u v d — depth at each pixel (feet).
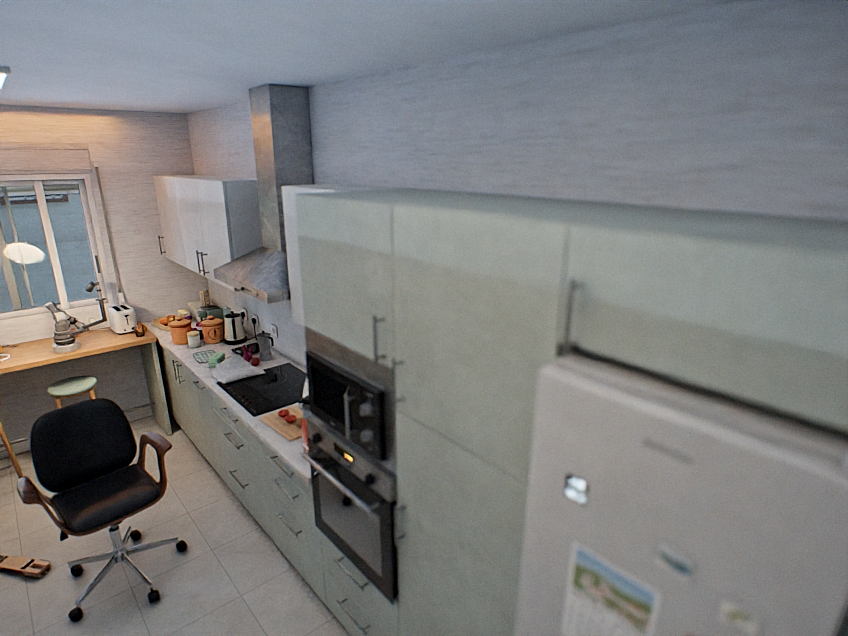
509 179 6.053
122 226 13.550
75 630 8.188
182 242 12.873
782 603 2.617
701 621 2.993
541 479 3.755
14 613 8.472
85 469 8.986
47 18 4.502
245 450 9.871
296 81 8.298
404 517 5.830
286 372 11.073
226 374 10.628
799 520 2.479
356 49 5.878
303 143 9.142
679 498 2.946
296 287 8.448
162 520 10.775
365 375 5.830
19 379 12.808
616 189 5.066
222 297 14.646
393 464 5.769
